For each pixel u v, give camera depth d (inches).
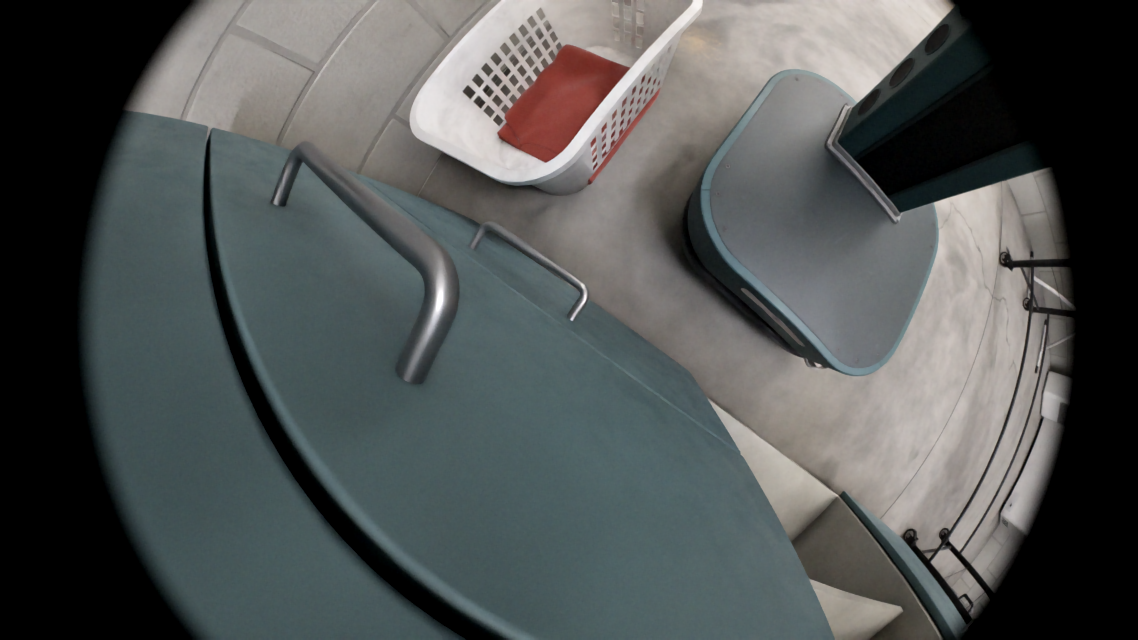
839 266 12.17
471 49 16.18
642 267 24.51
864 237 11.53
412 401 2.82
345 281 3.75
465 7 15.32
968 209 12.89
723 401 23.86
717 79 20.97
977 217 12.19
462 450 2.69
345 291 3.55
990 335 12.69
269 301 2.22
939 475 16.20
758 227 13.16
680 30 12.32
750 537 3.94
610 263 25.06
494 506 2.29
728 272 14.73
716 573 2.72
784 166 12.39
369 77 14.45
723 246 13.71
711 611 2.04
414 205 13.11
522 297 10.18
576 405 5.22
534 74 22.59
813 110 11.32
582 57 21.82
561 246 25.84
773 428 22.91
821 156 11.69
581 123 23.68
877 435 19.88
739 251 13.52
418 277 5.82
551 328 8.76
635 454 4.78
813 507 18.37
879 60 13.99
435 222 12.46
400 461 2.08
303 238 3.73
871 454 20.09
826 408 21.50
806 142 11.82
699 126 22.10
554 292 15.03
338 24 8.70
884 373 19.53
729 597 2.33
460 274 7.91
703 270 19.44
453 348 4.34
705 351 23.92
